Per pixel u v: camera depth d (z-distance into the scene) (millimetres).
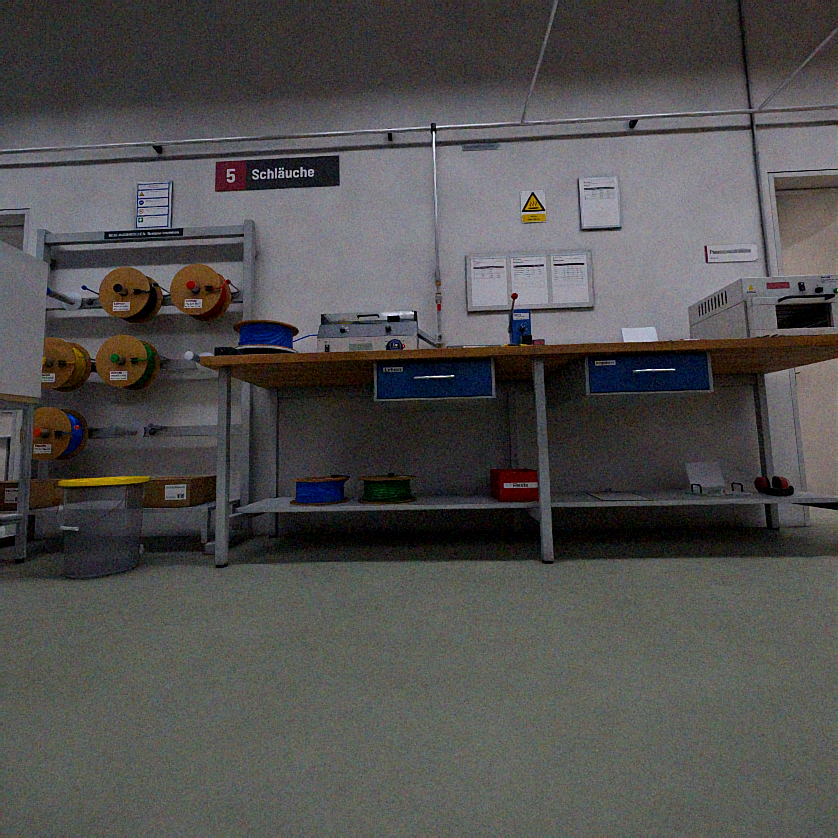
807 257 3287
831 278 1896
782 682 834
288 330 1989
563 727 716
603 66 2633
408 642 1044
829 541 1977
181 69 2759
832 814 538
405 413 2489
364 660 960
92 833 536
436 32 2704
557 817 543
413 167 2627
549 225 2555
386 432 2483
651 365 1757
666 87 2603
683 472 2389
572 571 1601
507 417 2461
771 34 2604
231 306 2596
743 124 2560
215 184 2670
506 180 2593
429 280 2556
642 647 991
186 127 2719
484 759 647
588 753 654
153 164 2706
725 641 1011
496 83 2654
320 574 1639
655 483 2391
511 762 639
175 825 544
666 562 1692
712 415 2411
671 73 2610
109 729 739
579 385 1838
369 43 2717
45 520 2524
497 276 2525
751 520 2350
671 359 1755
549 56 2655
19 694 855
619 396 1832
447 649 1003
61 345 2377
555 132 2607
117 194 2697
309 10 2757
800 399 3386
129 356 2354
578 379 1848
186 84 2747
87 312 2633
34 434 2282
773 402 2403
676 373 1749
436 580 1530
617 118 2525
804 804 554
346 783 606
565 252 2521
